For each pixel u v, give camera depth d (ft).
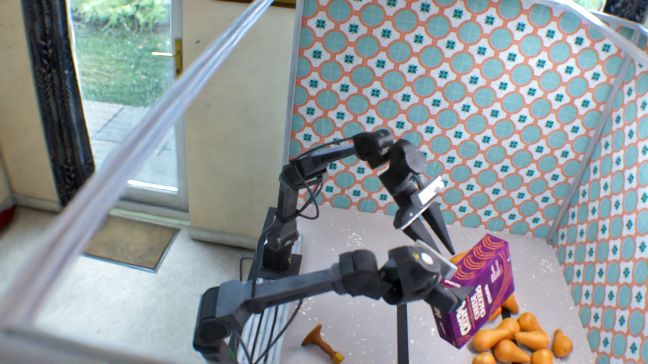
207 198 8.570
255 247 9.055
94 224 1.066
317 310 4.728
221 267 8.626
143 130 1.379
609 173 4.805
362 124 5.421
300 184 4.120
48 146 8.397
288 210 4.478
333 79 5.142
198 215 8.826
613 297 4.365
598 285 4.690
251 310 2.645
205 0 6.512
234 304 2.626
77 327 7.075
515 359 4.315
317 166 3.917
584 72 4.754
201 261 8.683
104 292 7.751
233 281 2.782
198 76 1.708
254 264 5.162
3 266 7.815
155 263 8.442
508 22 4.567
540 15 4.477
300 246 5.321
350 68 5.050
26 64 7.349
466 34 4.697
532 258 5.733
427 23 4.680
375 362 4.286
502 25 4.593
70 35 7.219
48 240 0.942
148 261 8.457
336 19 4.756
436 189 3.267
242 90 7.283
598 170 5.052
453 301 2.749
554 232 5.944
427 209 3.426
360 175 5.816
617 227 4.508
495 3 4.474
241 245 9.067
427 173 5.705
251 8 2.558
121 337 7.074
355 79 5.117
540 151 5.369
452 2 4.525
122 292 7.816
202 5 6.559
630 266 4.168
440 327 3.361
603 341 4.380
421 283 2.568
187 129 7.786
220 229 8.962
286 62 6.949
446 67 4.928
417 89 5.109
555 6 4.343
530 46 4.679
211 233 8.988
